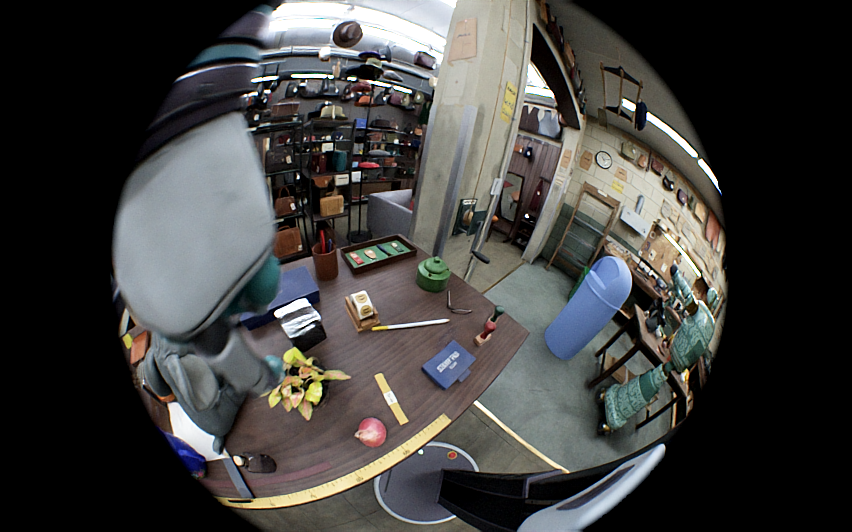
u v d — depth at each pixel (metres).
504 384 1.197
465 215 0.772
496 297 2.033
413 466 0.553
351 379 0.322
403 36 1.037
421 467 0.552
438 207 0.748
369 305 0.416
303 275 0.468
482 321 0.506
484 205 0.868
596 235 2.257
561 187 2.106
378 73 1.306
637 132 0.881
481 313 0.531
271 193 2.749
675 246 0.952
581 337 1.210
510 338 0.466
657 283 1.200
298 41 0.732
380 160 3.715
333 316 0.438
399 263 0.666
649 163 1.000
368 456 0.204
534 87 1.636
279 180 2.574
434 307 0.525
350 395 0.294
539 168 2.693
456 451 0.633
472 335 0.462
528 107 2.259
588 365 1.312
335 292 0.503
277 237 1.470
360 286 0.542
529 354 1.441
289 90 1.599
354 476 0.165
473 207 0.793
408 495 0.412
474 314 0.525
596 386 1.089
